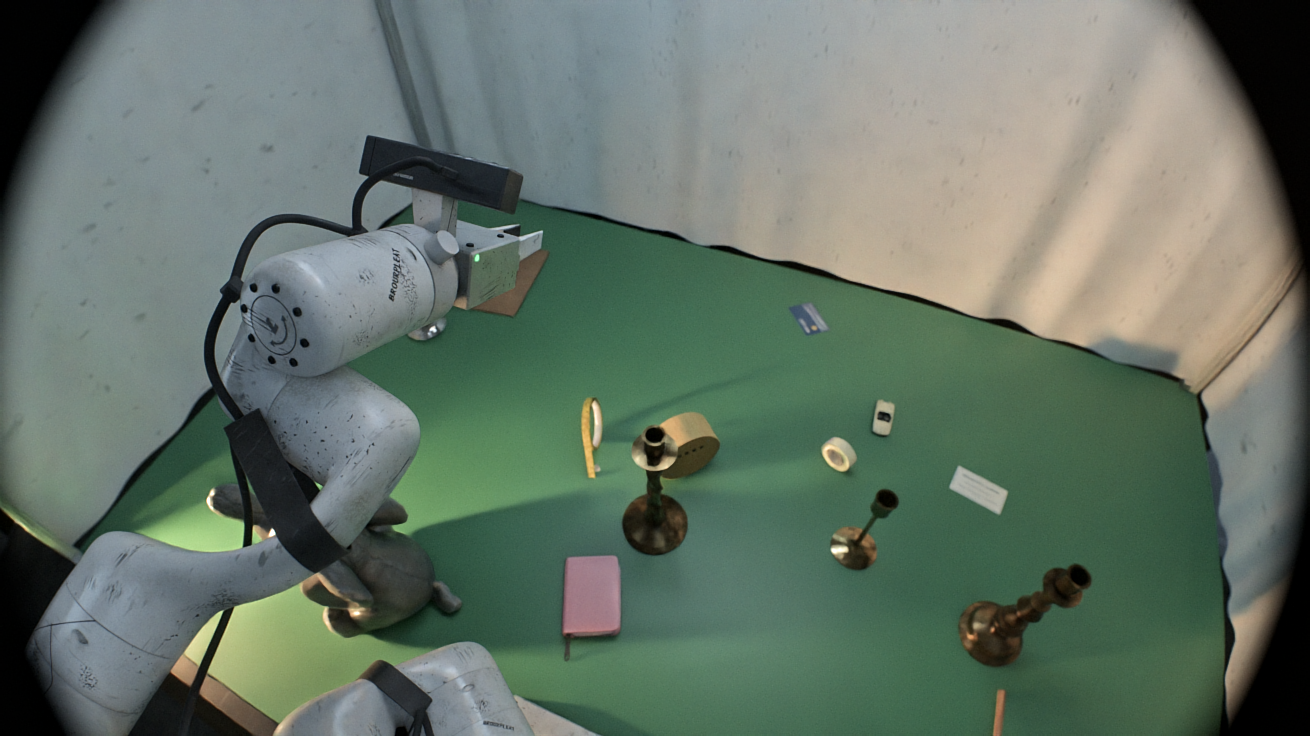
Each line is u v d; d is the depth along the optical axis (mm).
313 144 1137
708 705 757
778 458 987
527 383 1096
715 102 1072
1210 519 887
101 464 914
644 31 1027
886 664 781
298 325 313
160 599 295
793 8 898
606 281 1266
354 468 342
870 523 811
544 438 1019
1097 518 901
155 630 295
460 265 438
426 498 951
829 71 961
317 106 1118
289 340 319
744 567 872
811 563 874
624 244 1342
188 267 967
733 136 1123
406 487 964
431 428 1036
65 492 849
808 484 956
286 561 323
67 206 747
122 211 830
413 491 959
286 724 415
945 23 824
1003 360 1112
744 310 1205
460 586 861
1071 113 832
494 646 807
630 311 1209
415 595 787
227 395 341
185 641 316
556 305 1223
